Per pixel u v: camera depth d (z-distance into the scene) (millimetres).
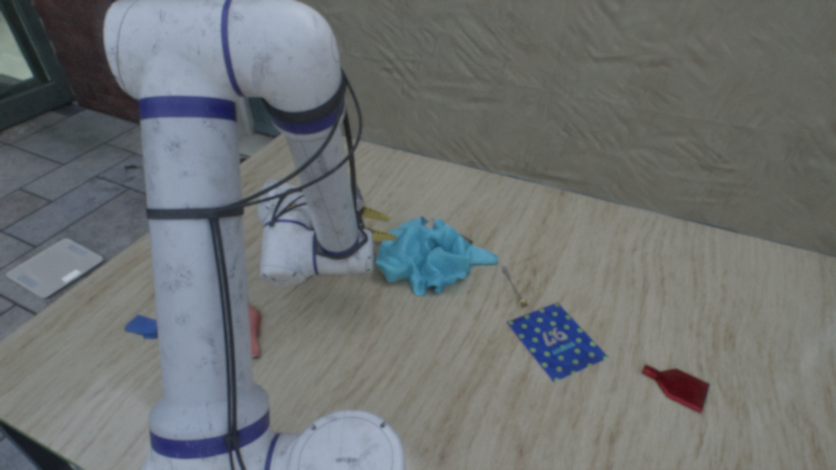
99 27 3175
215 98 652
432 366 1170
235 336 694
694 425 1058
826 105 1243
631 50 1360
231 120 679
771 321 1265
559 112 1540
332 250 1085
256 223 1565
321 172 849
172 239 649
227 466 676
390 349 1207
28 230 2690
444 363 1176
